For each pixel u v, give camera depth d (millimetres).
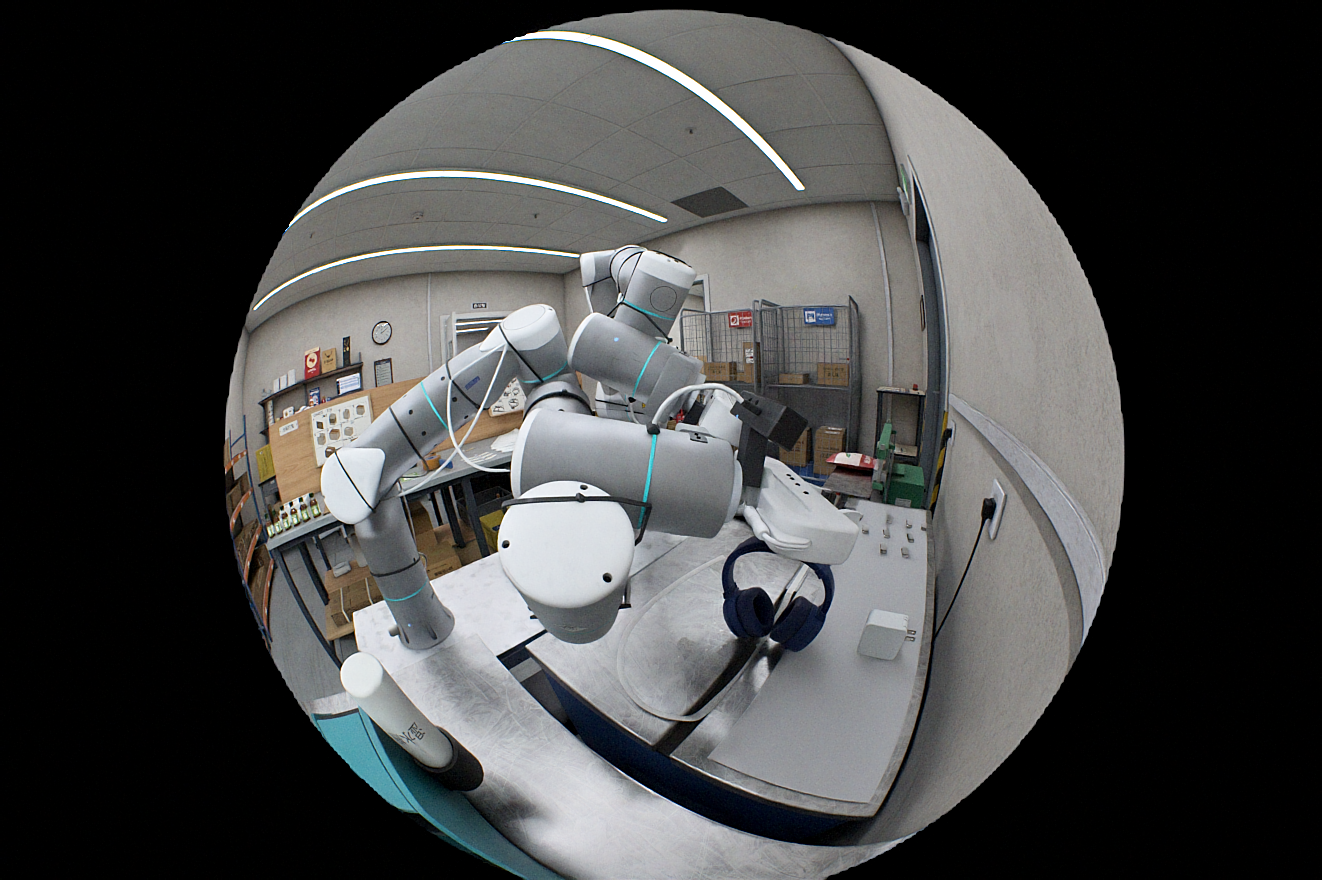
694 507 283
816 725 296
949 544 723
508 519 221
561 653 455
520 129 1095
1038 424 235
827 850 81
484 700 305
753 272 3087
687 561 710
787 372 3196
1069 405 140
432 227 1997
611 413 960
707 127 1369
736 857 107
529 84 649
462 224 2196
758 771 246
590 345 461
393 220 1502
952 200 421
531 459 263
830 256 2567
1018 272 212
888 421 1254
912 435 2576
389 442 375
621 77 780
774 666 413
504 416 2088
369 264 2022
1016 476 312
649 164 1875
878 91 396
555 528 223
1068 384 137
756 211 2806
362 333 2559
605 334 461
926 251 1562
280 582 1014
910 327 2328
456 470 1329
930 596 475
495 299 4008
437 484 1282
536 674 905
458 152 1075
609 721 348
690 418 523
